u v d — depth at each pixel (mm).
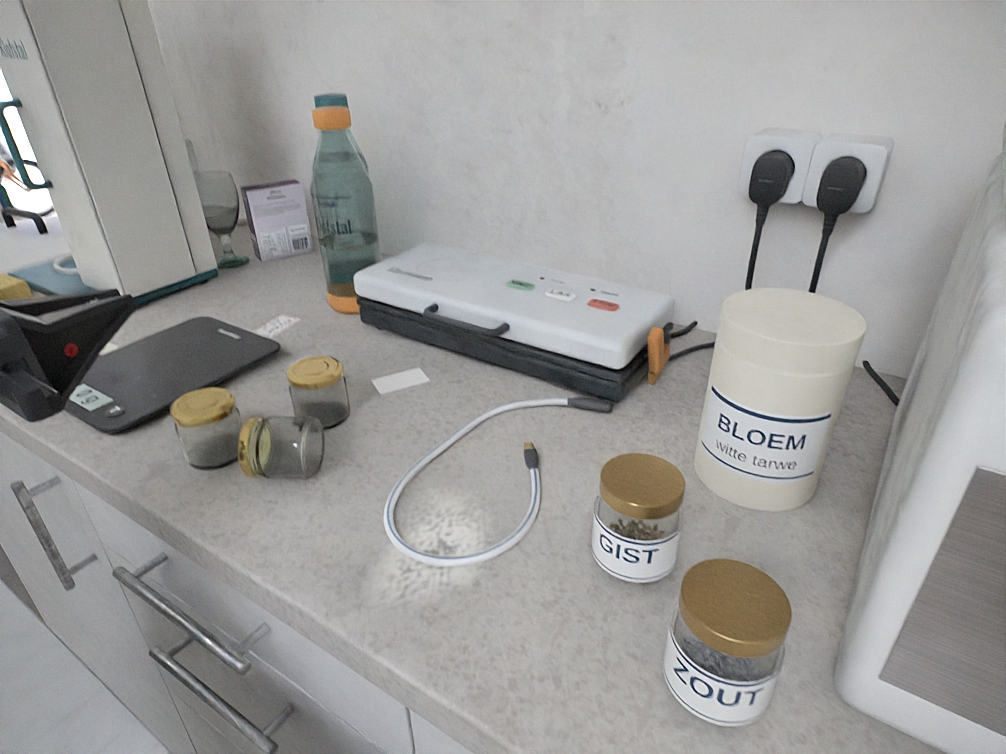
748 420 507
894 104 629
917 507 307
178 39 1173
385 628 446
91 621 1022
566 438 635
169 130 883
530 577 484
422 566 494
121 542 728
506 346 721
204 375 717
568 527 529
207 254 980
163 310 914
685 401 691
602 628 444
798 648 429
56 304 391
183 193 923
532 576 484
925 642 330
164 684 927
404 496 564
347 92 1006
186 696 882
